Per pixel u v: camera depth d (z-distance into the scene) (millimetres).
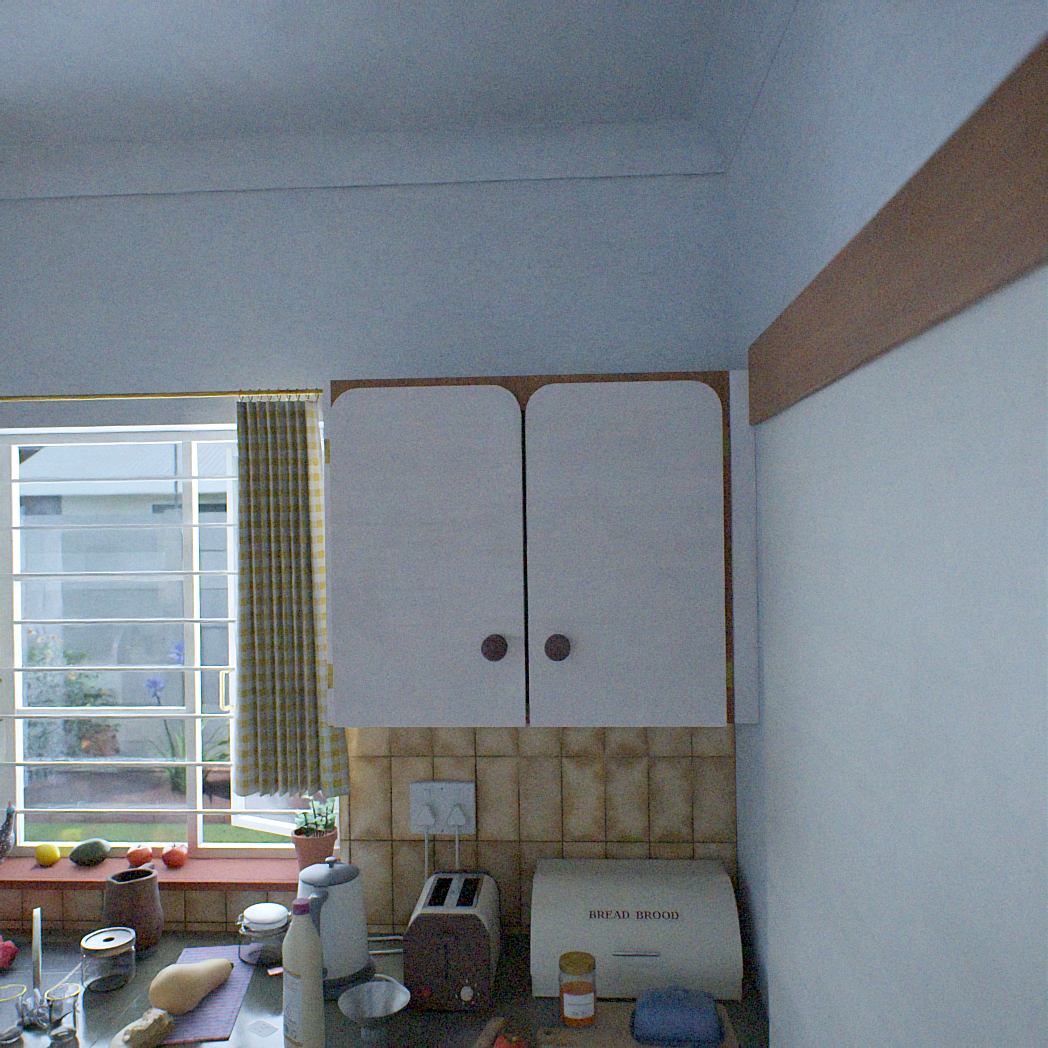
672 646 1842
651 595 1844
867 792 980
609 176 2166
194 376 2235
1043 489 597
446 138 2132
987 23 782
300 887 1940
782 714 1397
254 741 2166
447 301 2198
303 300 2219
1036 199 567
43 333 2257
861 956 1010
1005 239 609
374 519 1877
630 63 1814
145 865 2184
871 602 957
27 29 1659
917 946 837
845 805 1064
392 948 2115
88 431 2354
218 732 7136
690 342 2165
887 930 921
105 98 1929
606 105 1996
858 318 933
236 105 1970
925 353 797
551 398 1856
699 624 1839
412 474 1873
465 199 2196
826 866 1153
